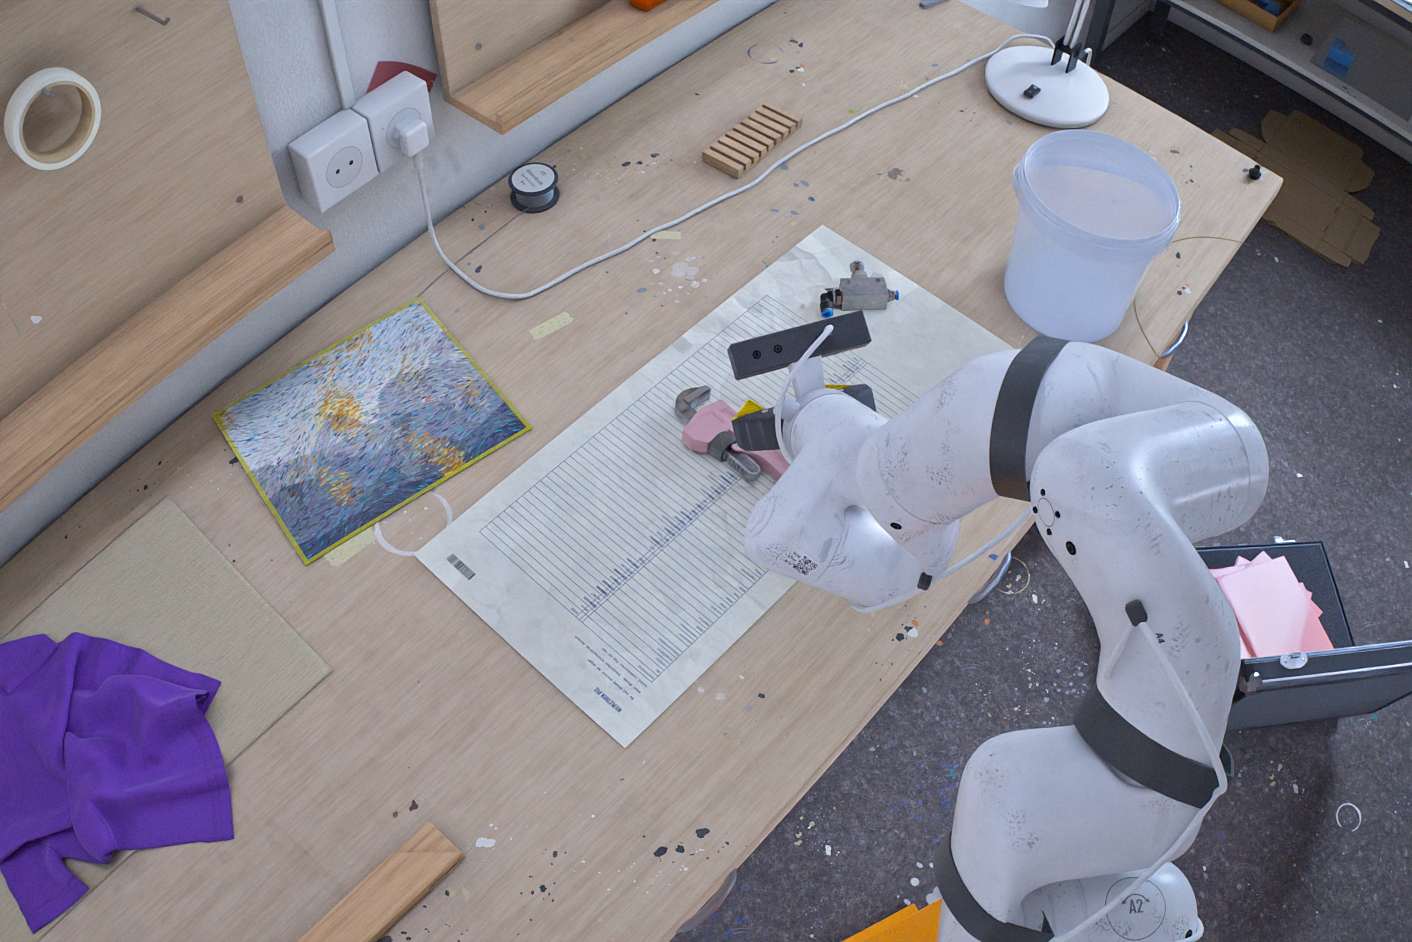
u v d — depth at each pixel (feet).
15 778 3.415
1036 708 6.826
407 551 3.972
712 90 5.384
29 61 2.845
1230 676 2.013
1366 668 5.407
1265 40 8.611
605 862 3.382
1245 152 9.792
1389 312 8.765
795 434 3.314
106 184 3.334
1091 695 2.176
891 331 4.539
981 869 2.144
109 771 3.382
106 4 2.943
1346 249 9.127
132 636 3.753
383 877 3.283
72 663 3.615
